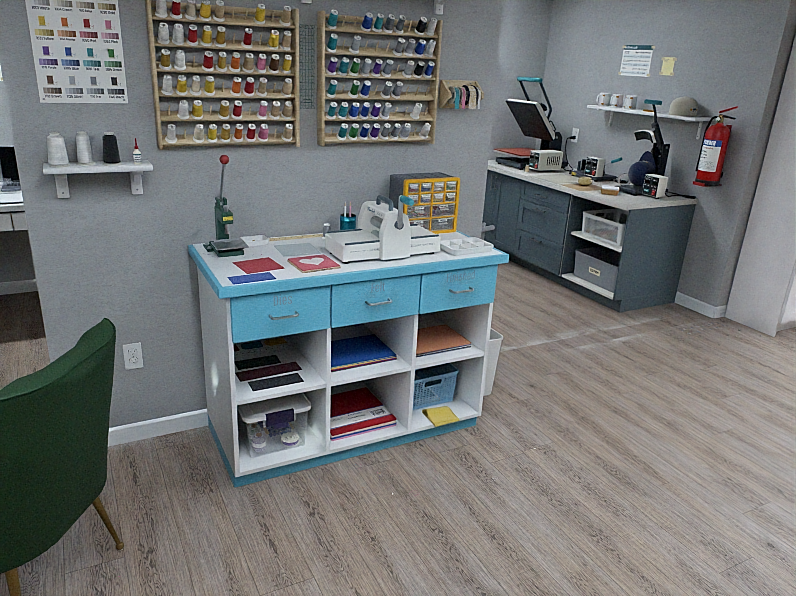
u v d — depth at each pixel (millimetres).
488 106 2990
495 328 4063
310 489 2483
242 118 2448
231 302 2151
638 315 4391
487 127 3027
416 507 2413
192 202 2512
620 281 4317
